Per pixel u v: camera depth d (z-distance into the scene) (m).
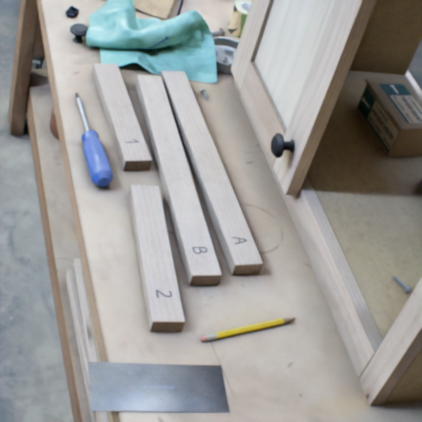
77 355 1.574
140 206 1.058
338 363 0.977
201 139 1.185
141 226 1.033
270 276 1.052
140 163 1.125
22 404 1.648
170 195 1.086
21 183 2.097
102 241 1.026
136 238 1.032
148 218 1.046
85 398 1.510
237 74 1.268
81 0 1.416
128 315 0.953
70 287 1.644
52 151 1.968
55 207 1.839
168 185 1.099
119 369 0.896
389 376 0.901
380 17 1.295
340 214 1.091
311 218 1.082
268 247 1.089
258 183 1.176
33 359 1.732
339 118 1.250
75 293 1.632
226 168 1.183
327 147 1.190
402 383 0.921
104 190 1.091
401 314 0.879
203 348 0.946
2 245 1.935
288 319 1.001
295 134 1.078
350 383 0.959
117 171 1.123
